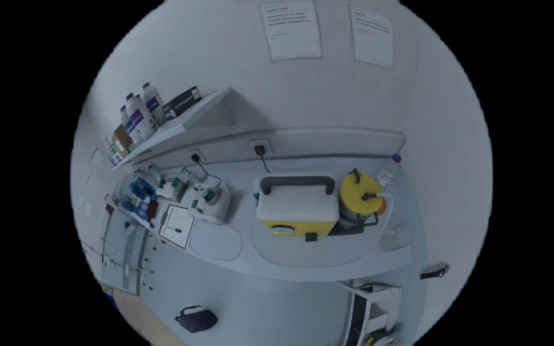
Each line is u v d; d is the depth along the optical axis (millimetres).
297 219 288
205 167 735
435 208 211
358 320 344
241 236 482
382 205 448
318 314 717
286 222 296
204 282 1009
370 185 303
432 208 227
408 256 282
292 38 221
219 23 157
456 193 116
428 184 259
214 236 492
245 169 713
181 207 615
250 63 297
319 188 320
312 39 216
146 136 249
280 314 770
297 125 483
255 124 496
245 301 881
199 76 315
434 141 209
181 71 278
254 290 961
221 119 416
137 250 1066
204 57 256
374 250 354
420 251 236
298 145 503
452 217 120
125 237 882
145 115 218
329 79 319
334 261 370
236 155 581
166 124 278
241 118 475
